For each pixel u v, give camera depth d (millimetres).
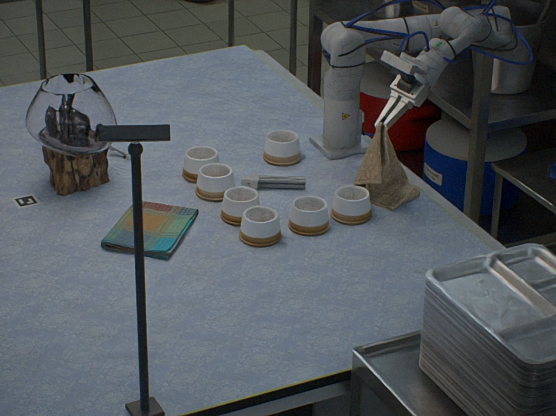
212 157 3844
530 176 4550
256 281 3452
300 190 3833
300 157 3973
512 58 4688
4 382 3100
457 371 2897
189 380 3114
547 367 2684
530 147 5302
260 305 3364
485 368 2800
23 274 3466
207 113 4218
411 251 3577
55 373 3130
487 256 2990
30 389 3080
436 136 5006
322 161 3973
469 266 2972
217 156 3860
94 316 3318
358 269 3503
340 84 3905
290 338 3252
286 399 3128
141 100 4286
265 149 3956
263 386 3099
